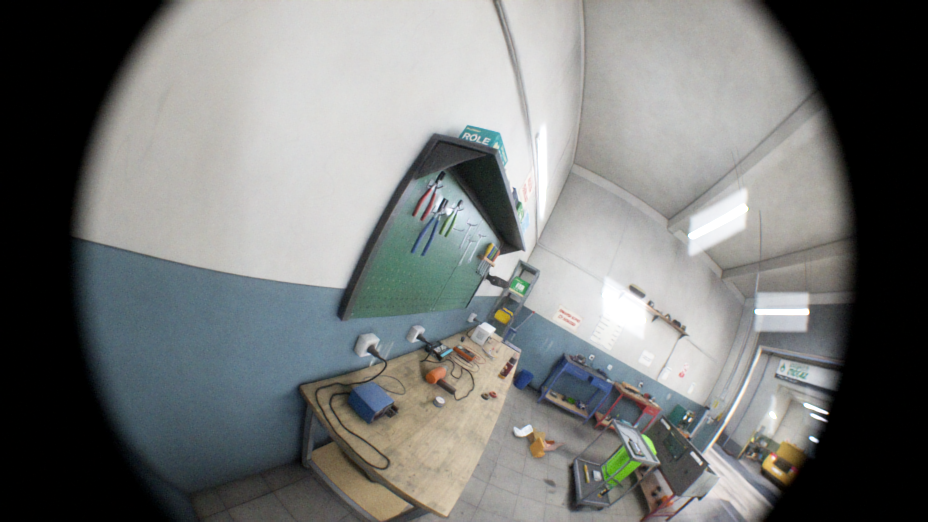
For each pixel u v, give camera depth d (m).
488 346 2.149
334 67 0.235
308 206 0.379
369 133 0.416
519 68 0.671
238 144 0.166
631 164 2.767
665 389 2.480
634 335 3.093
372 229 0.592
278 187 0.291
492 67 0.591
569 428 2.440
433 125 0.569
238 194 0.212
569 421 2.679
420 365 1.183
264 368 0.370
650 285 3.122
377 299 0.732
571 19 0.736
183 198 0.093
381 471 0.384
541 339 3.726
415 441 0.595
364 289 0.648
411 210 0.670
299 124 0.260
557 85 1.202
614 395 2.974
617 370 3.082
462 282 1.417
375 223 0.591
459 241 1.083
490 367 1.653
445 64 0.442
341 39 0.194
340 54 0.222
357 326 0.723
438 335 1.614
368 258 0.588
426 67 0.407
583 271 3.667
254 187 0.240
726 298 2.072
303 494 0.343
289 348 0.455
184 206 0.100
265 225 0.297
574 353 3.469
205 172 0.124
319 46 0.173
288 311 0.425
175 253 0.097
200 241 0.155
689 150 1.422
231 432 0.194
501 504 0.851
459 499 0.846
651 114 1.539
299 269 0.421
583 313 3.547
